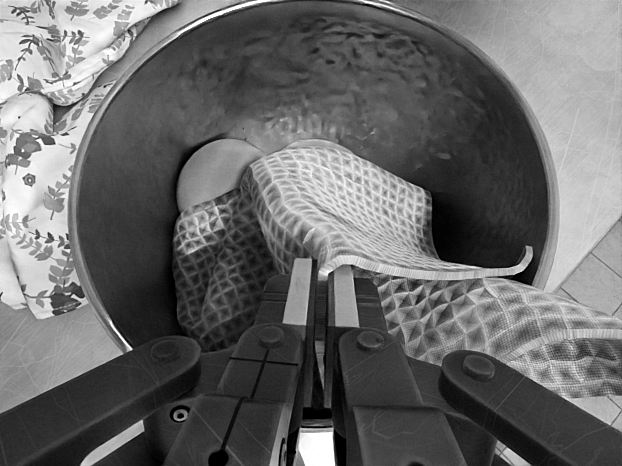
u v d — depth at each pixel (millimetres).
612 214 297
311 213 137
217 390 62
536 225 167
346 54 233
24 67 316
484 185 219
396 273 112
